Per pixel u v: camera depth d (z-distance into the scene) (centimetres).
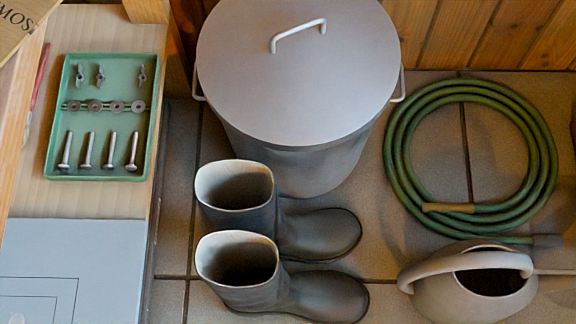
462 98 137.2
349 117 96.5
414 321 120.1
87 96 107.1
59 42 112.0
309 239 120.0
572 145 133.7
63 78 107.0
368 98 97.6
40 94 107.8
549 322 119.4
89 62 109.8
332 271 122.6
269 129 96.1
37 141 104.3
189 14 124.4
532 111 135.3
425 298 111.5
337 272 122.4
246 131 96.6
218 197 107.5
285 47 98.8
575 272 104.4
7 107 43.6
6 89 44.1
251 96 97.4
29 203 100.0
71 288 92.6
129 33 112.3
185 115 139.1
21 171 102.2
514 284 114.6
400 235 126.9
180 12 123.9
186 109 139.7
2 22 45.9
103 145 103.4
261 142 97.0
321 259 123.7
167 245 127.4
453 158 133.2
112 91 107.4
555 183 129.0
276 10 102.0
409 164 131.2
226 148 135.5
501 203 127.3
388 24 103.5
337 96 96.8
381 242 126.4
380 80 98.8
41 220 96.9
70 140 103.0
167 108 136.0
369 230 127.4
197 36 131.9
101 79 107.5
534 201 129.0
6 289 92.8
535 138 133.5
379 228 127.6
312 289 115.8
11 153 44.0
